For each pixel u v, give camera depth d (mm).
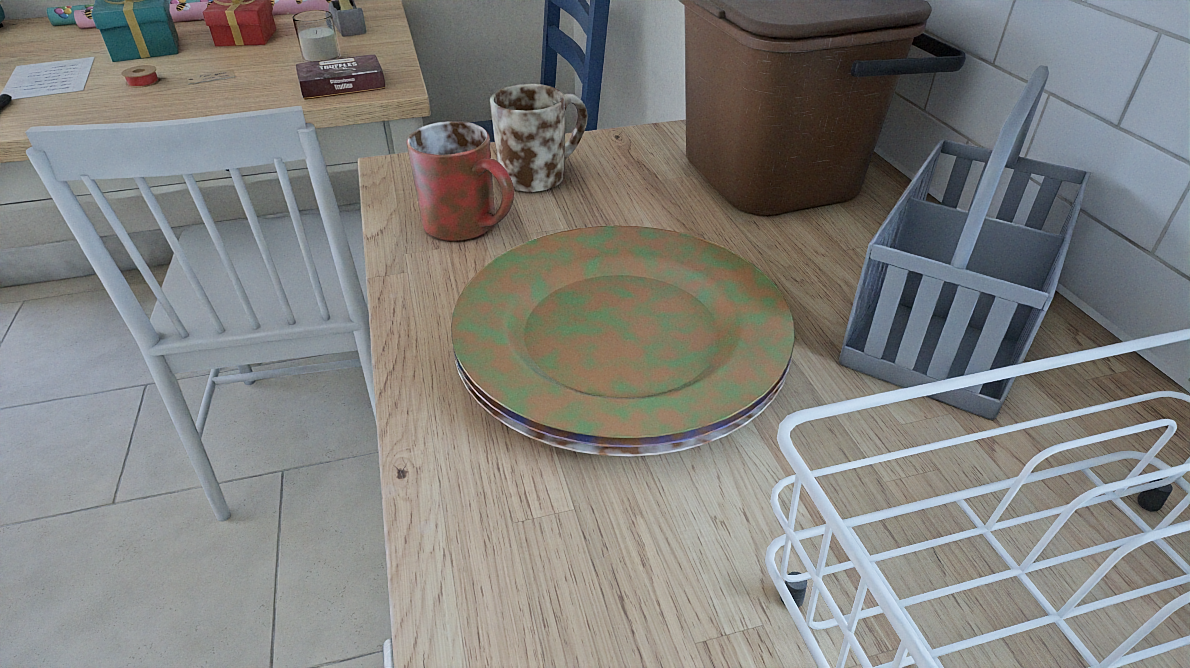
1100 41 605
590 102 1747
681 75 1506
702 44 776
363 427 1815
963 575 456
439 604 442
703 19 759
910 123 845
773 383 532
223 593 1466
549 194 833
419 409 570
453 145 767
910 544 473
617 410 516
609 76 1996
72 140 1061
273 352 1412
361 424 1823
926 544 446
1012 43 690
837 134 748
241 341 1370
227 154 1110
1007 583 451
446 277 707
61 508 1629
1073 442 408
